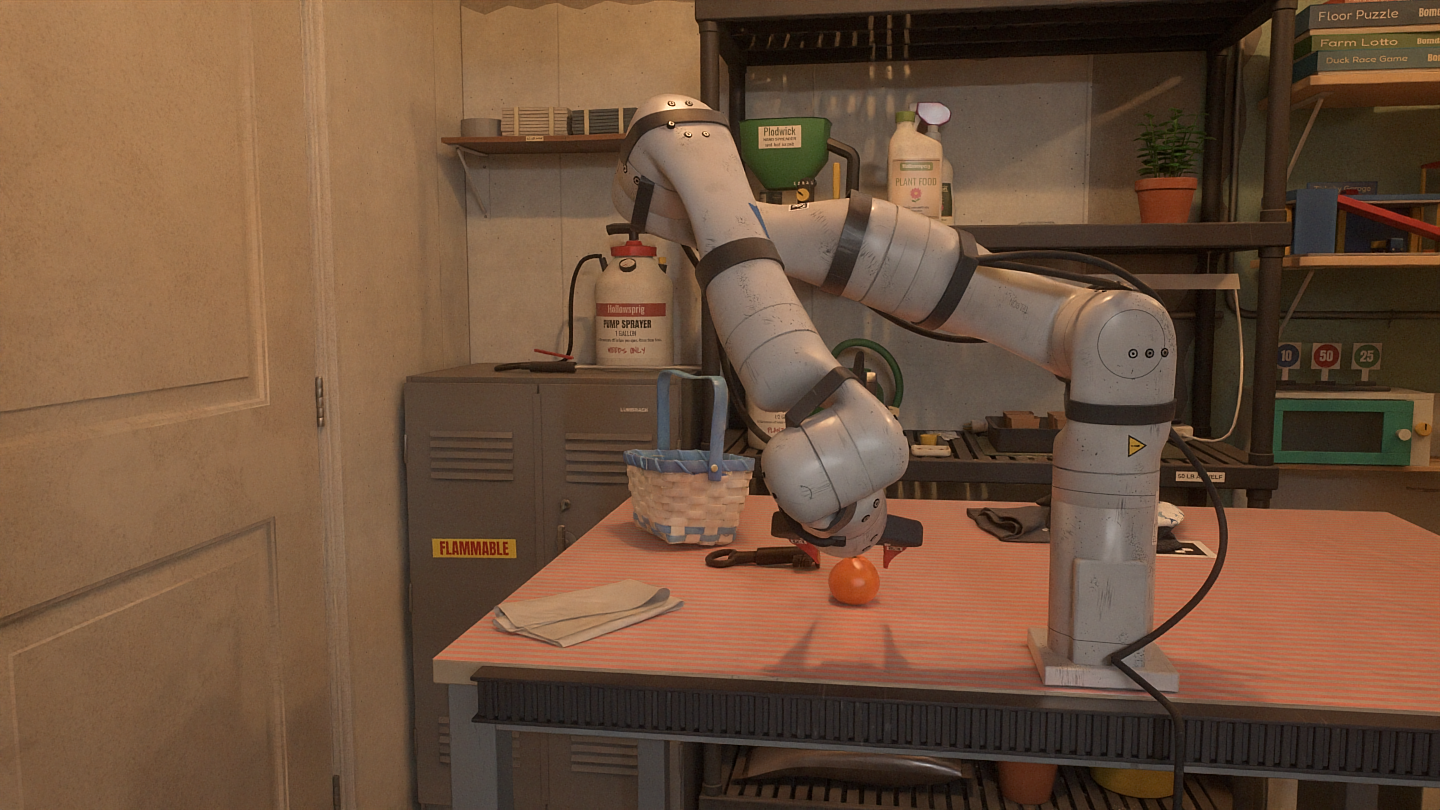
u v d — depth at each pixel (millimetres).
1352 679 967
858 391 765
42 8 1317
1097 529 944
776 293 819
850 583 1182
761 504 1756
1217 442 2311
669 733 965
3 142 1261
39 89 1314
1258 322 1996
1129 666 951
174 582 1584
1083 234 2007
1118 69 2387
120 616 1466
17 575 1287
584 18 2554
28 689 1309
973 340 1066
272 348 1816
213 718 1673
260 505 1788
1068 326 951
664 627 1121
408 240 2327
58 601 1358
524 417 2216
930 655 1033
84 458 1393
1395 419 2214
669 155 869
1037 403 2490
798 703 945
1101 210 2424
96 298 1413
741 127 2166
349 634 2056
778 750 2298
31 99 1302
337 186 2024
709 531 1450
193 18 1603
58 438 1354
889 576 1316
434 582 2286
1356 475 2387
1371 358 2288
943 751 971
